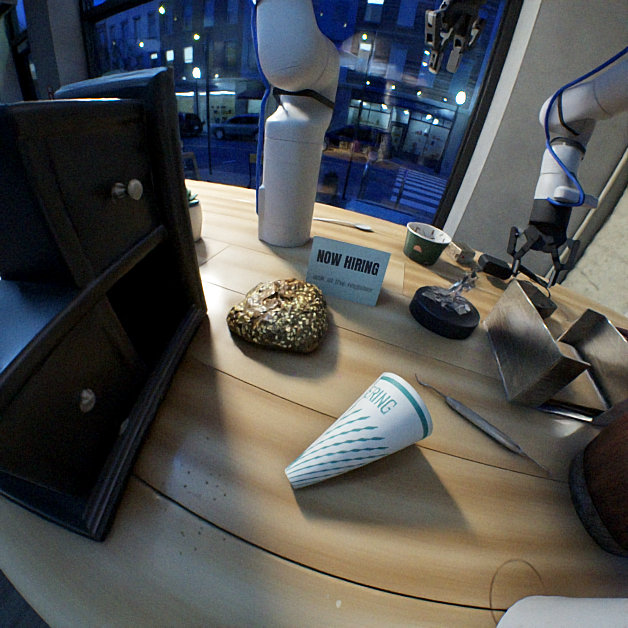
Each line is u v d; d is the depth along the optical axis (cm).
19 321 8.9
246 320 24.1
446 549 12.8
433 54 30.6
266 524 13.5
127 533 11.3
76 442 11.2
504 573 11.2
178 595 9.4
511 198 79.1
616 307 57.1
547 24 40.4
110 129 10.8
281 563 11.8
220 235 42.7
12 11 86.0
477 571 11.5
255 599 10.1
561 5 35.0
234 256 37.7
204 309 26.4
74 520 9.7
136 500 12.9
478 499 15.4
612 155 53.5
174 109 13.8
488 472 17.2
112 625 7.2
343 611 10.0
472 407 22.2
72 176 9.4
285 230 39.6
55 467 9.3
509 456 18.2
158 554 10.9
